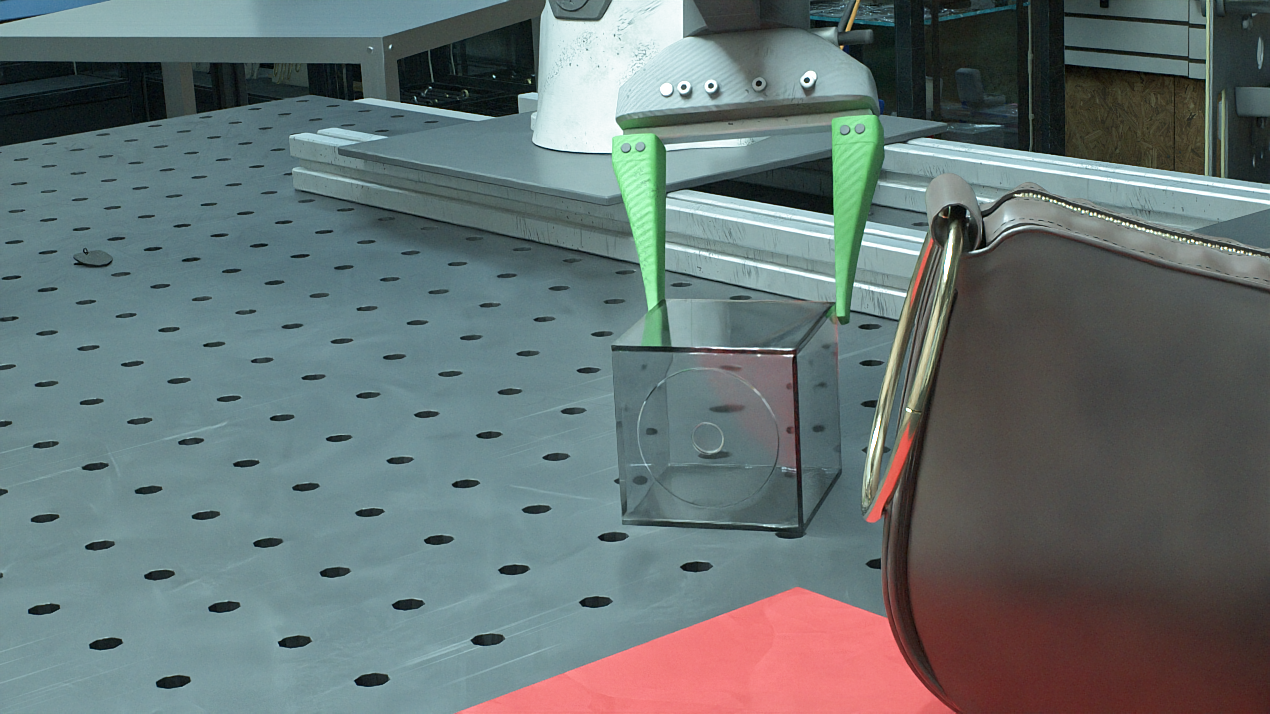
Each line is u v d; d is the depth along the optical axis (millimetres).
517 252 1462
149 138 1966
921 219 1490
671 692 789
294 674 823
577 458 1047
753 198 1583
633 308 1307
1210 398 676
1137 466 682
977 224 684
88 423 1144
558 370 1190
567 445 1066
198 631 868
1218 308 674
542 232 1477
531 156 1523
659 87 1012
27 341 1311
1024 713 705
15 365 1263
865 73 996
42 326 1343
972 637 701
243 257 1492
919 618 705
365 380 1192
